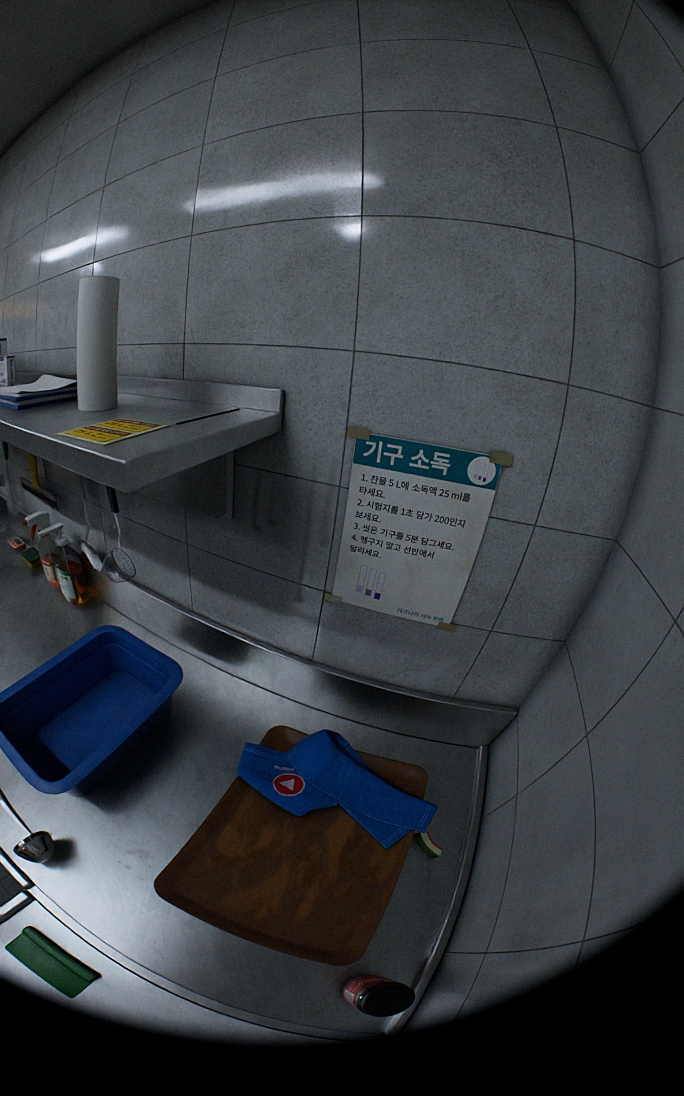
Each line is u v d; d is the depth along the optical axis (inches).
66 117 23.40
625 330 11.03
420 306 15.89
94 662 24.29
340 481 20.13
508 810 10.35
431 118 12.13
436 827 12.74
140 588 31.22
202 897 7.57
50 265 28.15
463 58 9.31
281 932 5.40
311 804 14.52
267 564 23.96
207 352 22.00
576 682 12.08
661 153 4.77
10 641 25.91
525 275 13.02
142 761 18.06
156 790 15.84
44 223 27.68
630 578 10.81
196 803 15.41
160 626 31.31
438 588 18.70
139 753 18.71
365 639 21.96
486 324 14.64
